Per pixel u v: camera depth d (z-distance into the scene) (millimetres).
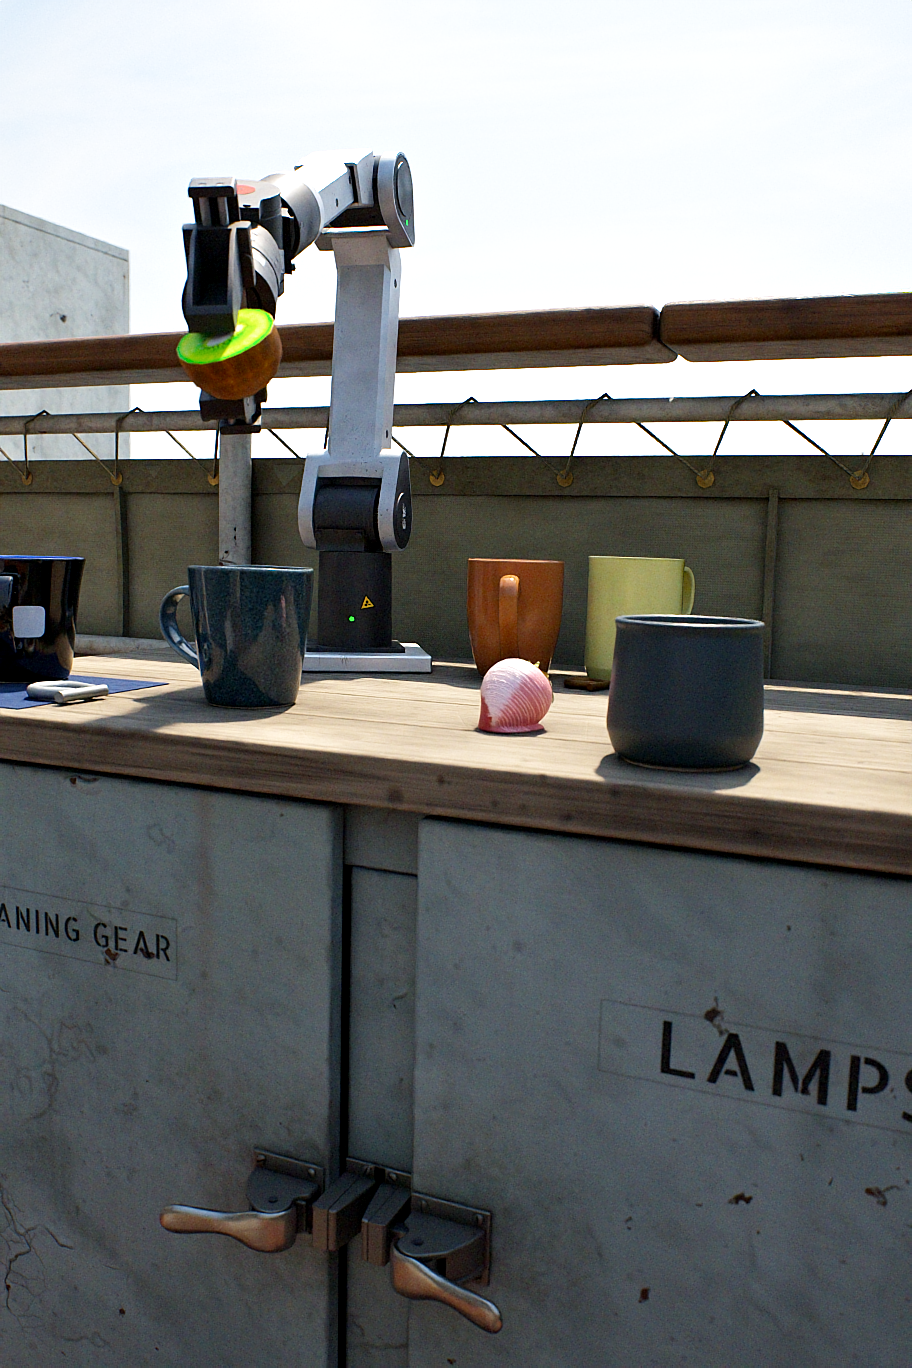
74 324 5288
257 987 682
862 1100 547
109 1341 763
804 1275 567
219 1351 725
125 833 710
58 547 1439
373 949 668
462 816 604
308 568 803
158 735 678
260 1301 707
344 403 1029
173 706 776
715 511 1109
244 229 638
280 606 762
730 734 586
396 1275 612
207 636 765
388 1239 640
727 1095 573
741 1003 566
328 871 654
